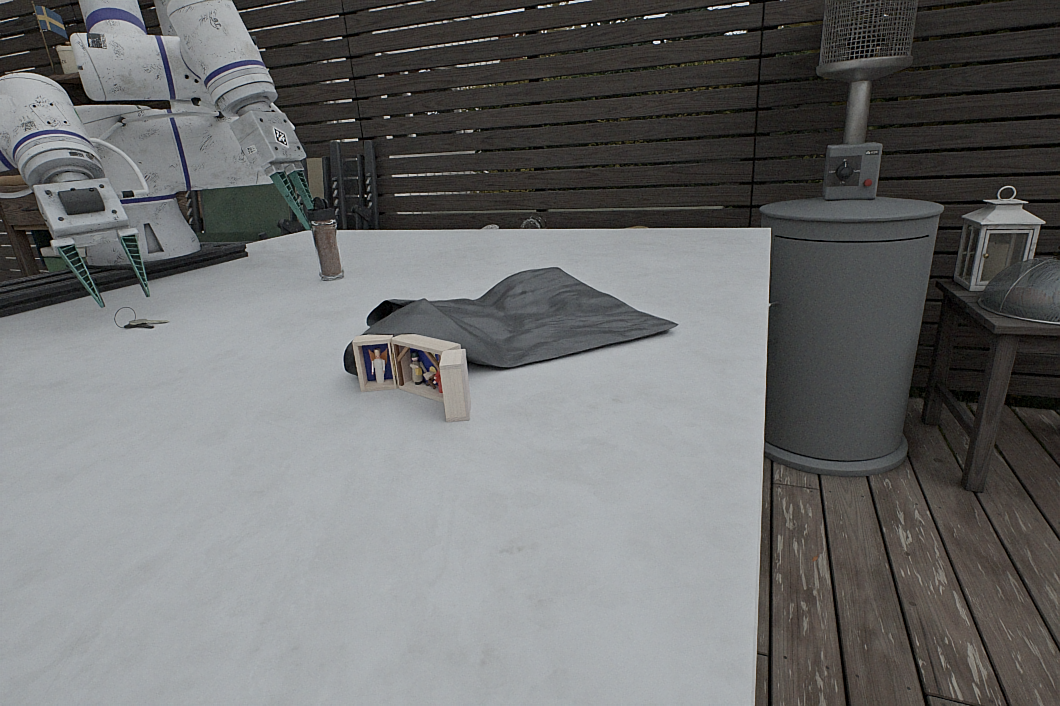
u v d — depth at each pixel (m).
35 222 2.695
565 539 0.322
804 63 1.800
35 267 2.892
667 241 1.189
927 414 1.832
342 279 1.027
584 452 0.410
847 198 1.522
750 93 1.880
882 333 1.478
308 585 0.300
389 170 2.457
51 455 0.455
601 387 0.515
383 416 0.486
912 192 1.810
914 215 1.379
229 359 0.650
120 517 0.369
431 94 2.275
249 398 0.540
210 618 0.282
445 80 2.235
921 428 1.827
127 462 0.437
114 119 1.057
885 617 1.142
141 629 0.278
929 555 1.295
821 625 1.133
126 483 0.408
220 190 2.230
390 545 0.326
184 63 0.971
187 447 0.454
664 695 0.229
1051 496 1.466
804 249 1.483
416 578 0.300
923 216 1.390
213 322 0.805
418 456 0.419
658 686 0.233
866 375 1.517
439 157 2.353
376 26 2.263
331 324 0.759
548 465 0.396
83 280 0.798
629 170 2.098
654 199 2.101
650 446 0.412
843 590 1.214
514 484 0.377
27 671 0.259
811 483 1.584
